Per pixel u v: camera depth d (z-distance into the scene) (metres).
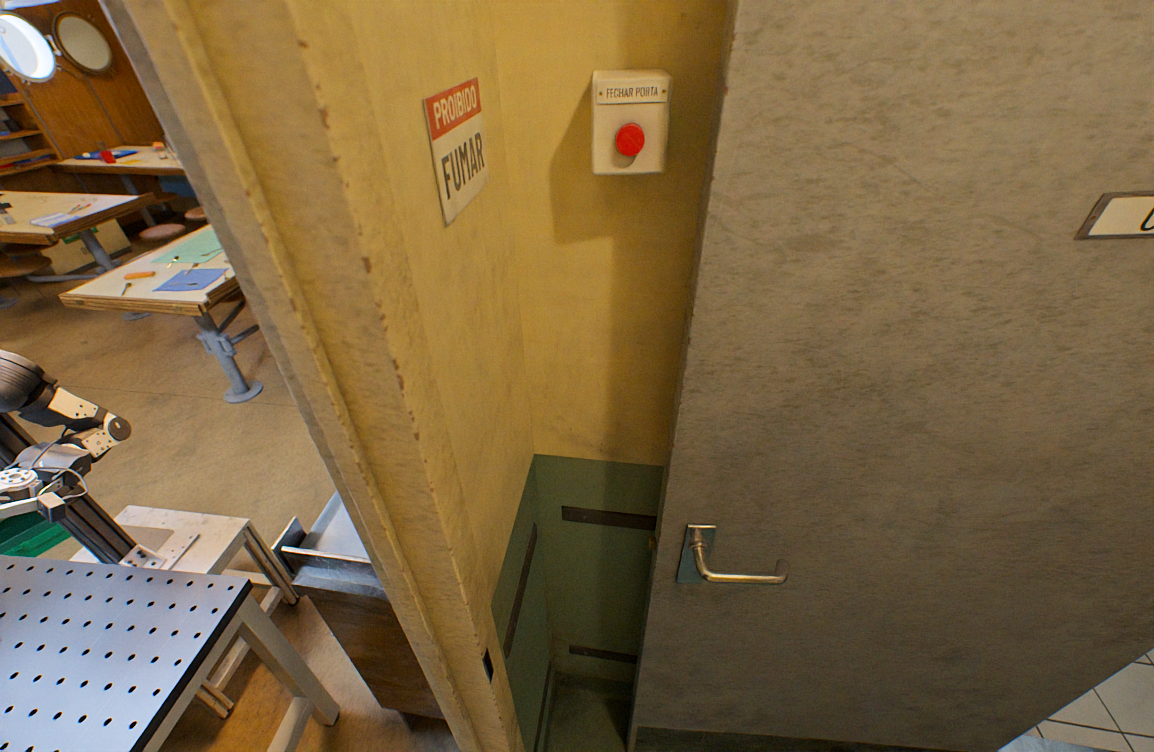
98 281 2.378
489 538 0.673
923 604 0.846
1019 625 0.864
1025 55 0.382
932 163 0.430
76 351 3.320
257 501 2.231
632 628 1.285
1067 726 1.458
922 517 0.711
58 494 1.219
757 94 0.406
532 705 1.142
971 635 0.895
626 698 1.540
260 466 2.405
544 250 0.687
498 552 0.728
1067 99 0.398
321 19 0.251
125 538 1.377
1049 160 0.424
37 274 4.192
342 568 0.981
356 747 1.469
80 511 1.262
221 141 0.264
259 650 1.204
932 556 0.764
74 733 0.881
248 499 2.242
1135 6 0.362
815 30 0.379
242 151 0.274
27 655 0.993
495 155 0.577
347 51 0.278
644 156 0.518
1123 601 0.799
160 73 0.249
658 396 0.808
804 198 0.454
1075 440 0.607
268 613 1.684
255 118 0.266
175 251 2.647
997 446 0.620
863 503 0.701
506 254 0.655
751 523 0.744
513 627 0.844
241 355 3.208
